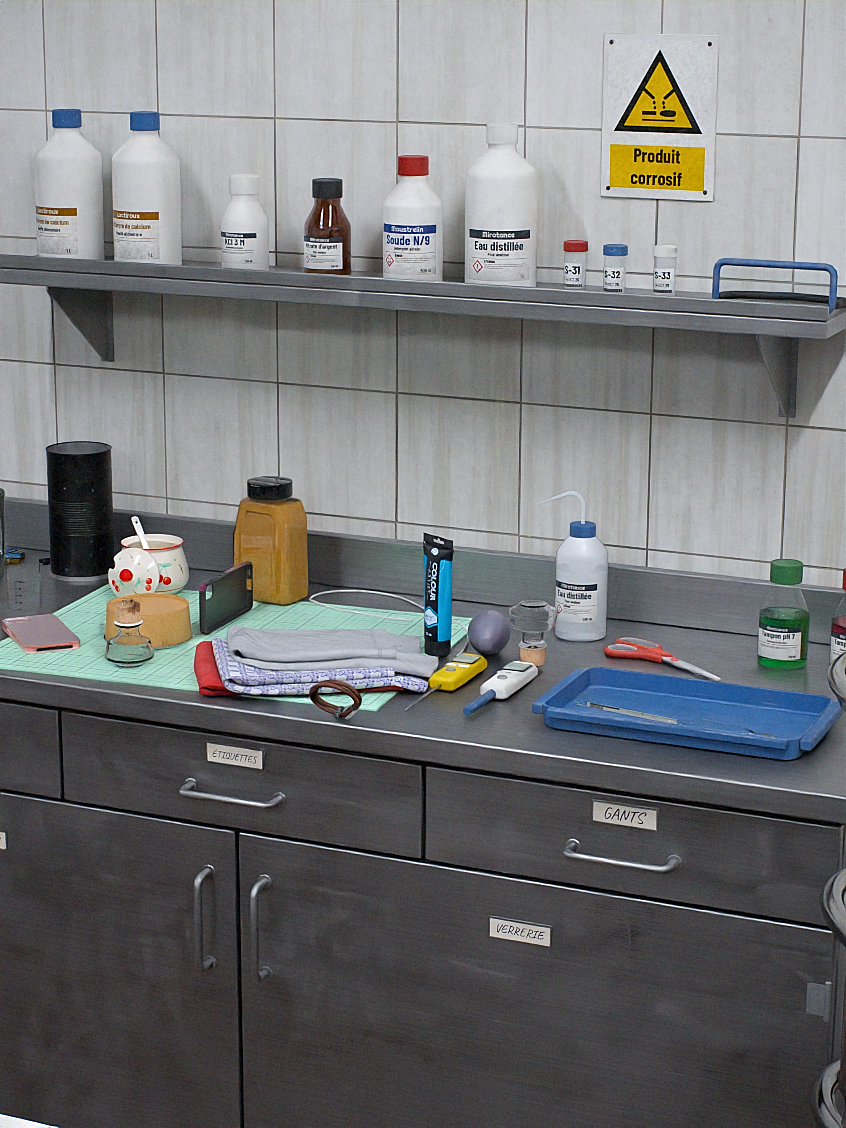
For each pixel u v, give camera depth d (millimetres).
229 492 3698
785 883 2795
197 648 3222
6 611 3468
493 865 2949
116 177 3486
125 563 3491
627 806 2854
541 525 3496
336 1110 3131
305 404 3608
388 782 2982
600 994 2930
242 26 3505
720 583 3360
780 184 3234
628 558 3452
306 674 3065
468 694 3089
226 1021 3170
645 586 3408
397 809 2986
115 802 3160
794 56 3185
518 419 3472
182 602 3341
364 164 3477
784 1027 2838
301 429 3621
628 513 3436
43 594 3561
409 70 3414
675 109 3263
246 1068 3174
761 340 3132
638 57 3268
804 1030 2829
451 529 3557
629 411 3399
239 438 3669
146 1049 3235
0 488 3651
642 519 3429
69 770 3179
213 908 3136
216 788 3090
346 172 3492
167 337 3679
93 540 3625
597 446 3431
